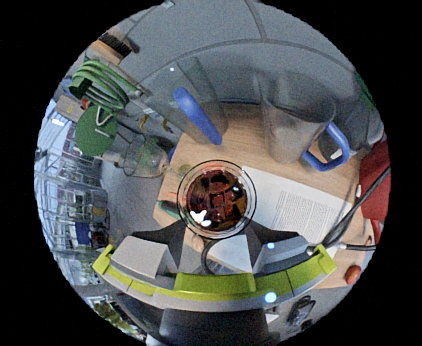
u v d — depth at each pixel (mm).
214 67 211
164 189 352
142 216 1526
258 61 150
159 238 73
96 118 441
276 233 76
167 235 79
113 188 2293
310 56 61
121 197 1965
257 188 242
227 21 60
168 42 126
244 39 102
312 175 193
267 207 224
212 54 167
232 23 63
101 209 2417
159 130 942
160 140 1352
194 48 152
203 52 164
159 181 1495
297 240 59
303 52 64
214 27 81
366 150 92
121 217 1852
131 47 108
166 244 68
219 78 250
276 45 85
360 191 96
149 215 1459
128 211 1741
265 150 252
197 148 332
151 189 1538
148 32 72
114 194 2198
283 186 219
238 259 219
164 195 347
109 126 570
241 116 297
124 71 220
